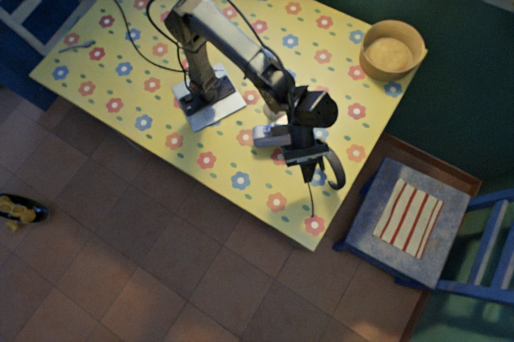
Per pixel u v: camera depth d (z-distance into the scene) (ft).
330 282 5.101
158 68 3.584
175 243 5.440
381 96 3.309
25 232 5.662
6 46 5.183
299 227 2.959
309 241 2.915
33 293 5.337
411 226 3.828
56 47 3.762
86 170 5.949
